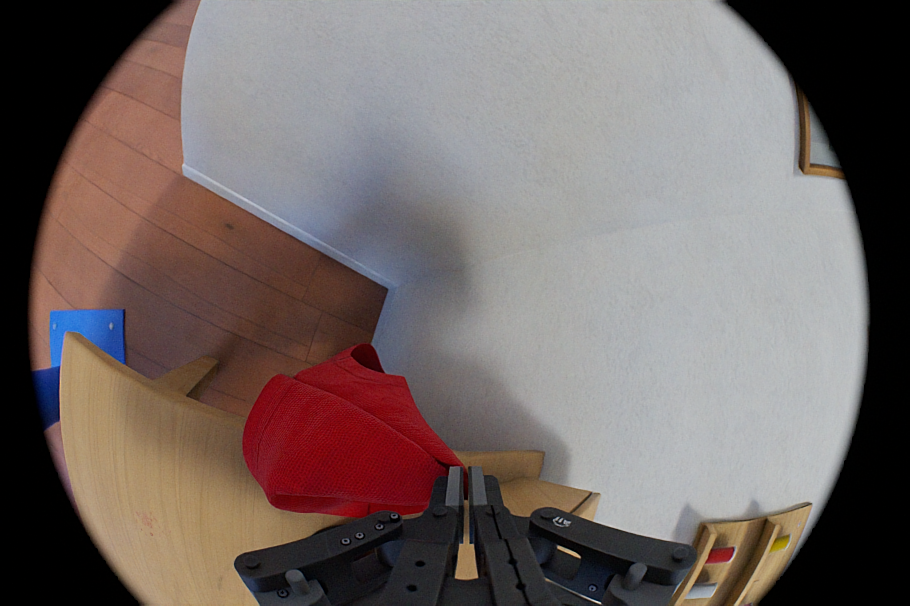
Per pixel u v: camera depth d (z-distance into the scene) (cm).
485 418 52.4
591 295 46.3
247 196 59.0
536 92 25.4
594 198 40.6
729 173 20.3
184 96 19.6
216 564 6.7
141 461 5.6
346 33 18.7
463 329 67.7
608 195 38.6
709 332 27.4
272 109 31.1
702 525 15.2
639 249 41.4
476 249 67.5
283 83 25.9
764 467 11.6
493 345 58.9
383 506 16.8
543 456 38.7
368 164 45.6
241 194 58.0
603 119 25.6
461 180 46.0
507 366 54.1
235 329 63.0
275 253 73.5
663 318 34.4
